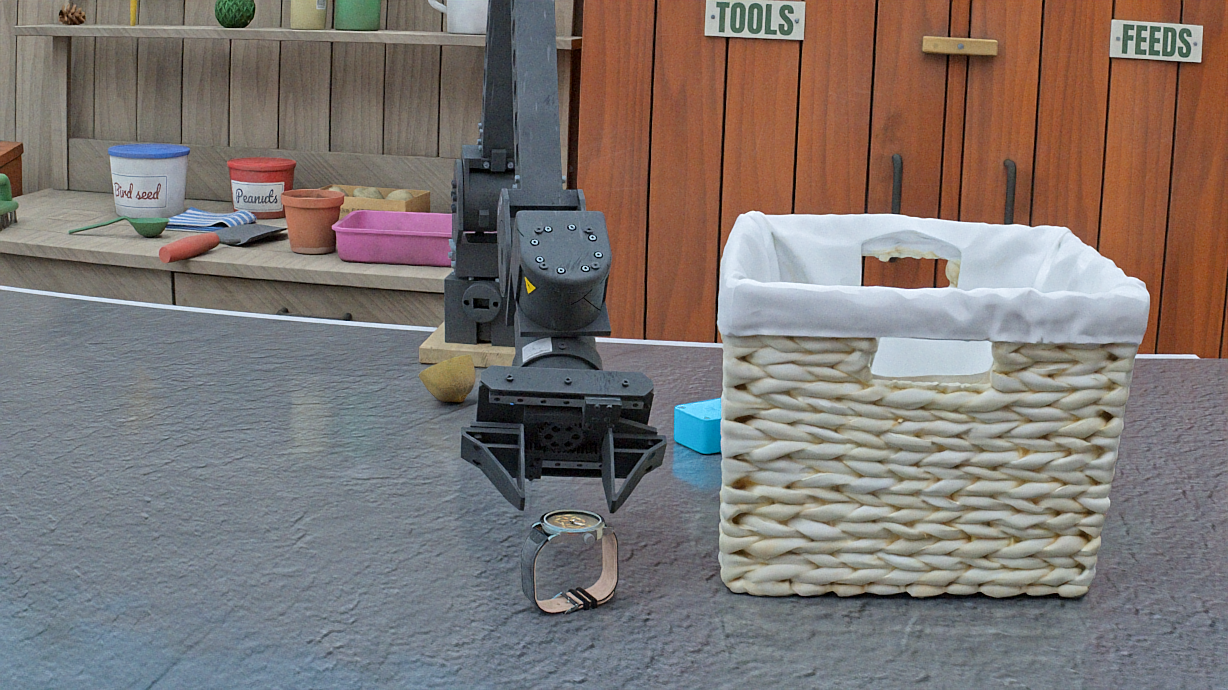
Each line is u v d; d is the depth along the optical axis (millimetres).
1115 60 1857
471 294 1342
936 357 1063
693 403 1169
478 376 1310
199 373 1210
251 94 2351
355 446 1063
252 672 653
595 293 899
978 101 1852
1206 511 1031
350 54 2355
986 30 1843
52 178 2291
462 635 746
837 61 1836
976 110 1853
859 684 730
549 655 735
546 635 761
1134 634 804
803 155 1846
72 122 2333
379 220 2033
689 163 1839
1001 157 1862
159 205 2084
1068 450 844
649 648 758
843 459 837
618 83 1824
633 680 715
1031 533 846
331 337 1404
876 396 827
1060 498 844
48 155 2336
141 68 2332
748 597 843
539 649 741
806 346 821
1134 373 1465
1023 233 1063
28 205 2100
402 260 1886
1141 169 1874
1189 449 1194
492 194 1327
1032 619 827
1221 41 1862
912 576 847
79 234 1896
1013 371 830
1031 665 760
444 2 2357
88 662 616
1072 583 855
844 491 842
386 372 1292
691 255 1852
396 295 1841
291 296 1832
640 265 1850
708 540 937
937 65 1844
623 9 1814
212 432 1046
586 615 795
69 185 2300
